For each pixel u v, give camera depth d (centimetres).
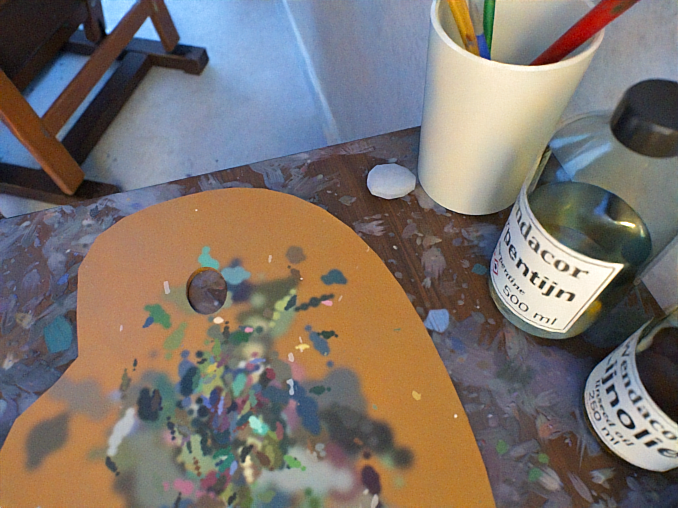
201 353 32.0
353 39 96.8
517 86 27.0
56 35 145.8
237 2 190.1
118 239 36.9
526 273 28.0
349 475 27.9
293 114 156.5
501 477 28.1
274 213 37.8
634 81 31.8
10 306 34.7
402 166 40.6
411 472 27.9
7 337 33.5
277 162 41.2
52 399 30.6
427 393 30.2
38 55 141.1
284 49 174.0
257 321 33.1
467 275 35.1
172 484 27.9
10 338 33.4
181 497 27.5
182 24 183.5
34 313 34.4
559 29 31.7
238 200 38.6
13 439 29.4
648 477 27.9
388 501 27.1
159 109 159.4
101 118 149.1
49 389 31.0
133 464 28.5
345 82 112.8
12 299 35.0
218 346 32.2
